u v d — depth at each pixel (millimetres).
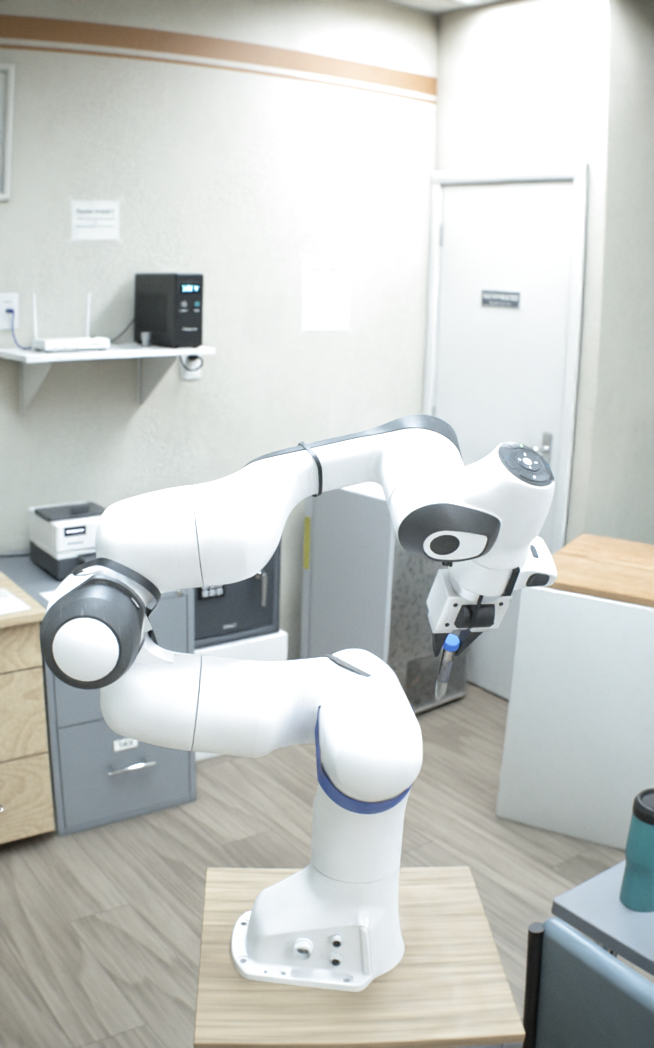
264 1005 1107
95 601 989
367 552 3500
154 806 2981
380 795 1036
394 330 3877
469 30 3513
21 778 2653
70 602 989
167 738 1073
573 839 2860
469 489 1047
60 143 2945
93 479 3299
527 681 2856
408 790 1097
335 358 3747
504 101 3438
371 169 3637
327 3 3348
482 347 3735
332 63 3425
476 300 3725
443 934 1251
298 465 1107
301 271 3571
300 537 3847
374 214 3693
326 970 1161
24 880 2577
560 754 2844
